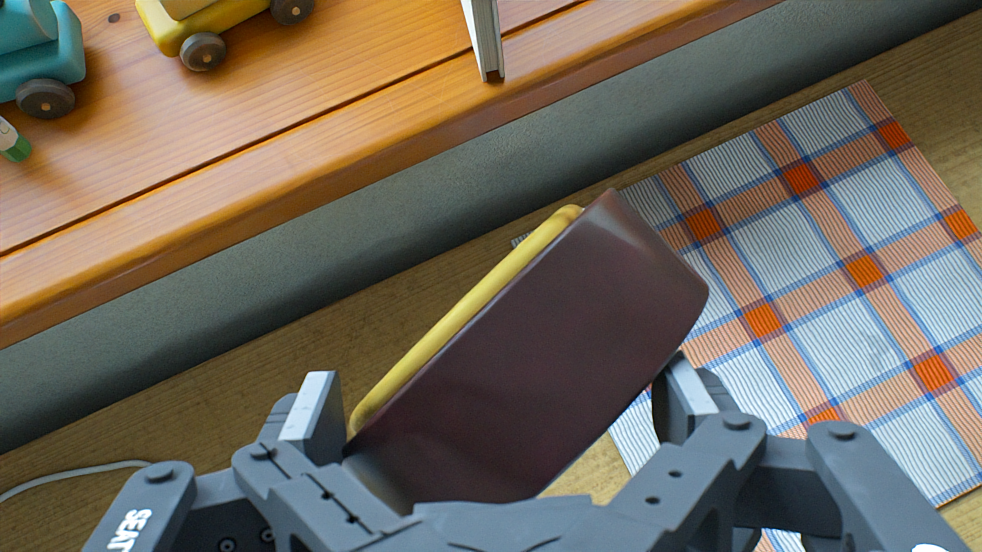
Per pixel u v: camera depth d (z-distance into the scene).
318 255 0.536
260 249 0.498
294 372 0.529
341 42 0.421
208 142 0.406
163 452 0.517
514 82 0.405
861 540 0.134
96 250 0.390
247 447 0.167
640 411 0.500
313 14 0.428
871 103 0.561
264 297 0.553
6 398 0.520
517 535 0.136
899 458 0.479
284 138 0.404
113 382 0.565
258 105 0.411
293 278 0.548
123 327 0.507
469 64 0.410
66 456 0.521
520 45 0.412
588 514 0.125
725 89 0.583
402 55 0.415
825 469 0.150
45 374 0.515
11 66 0.395
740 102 0.612
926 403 0.489
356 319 0.538
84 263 0.388
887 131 0.553
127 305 0.487
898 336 0.504
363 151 0.398
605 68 0.419
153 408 0.528
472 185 0.544
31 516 0.509
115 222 0.394
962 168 0.543
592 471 0.493
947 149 0.549
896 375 0.496
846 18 0.569
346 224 0.517
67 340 0.492
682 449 0.147
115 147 0.409
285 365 0.531
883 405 0.490
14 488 0.512
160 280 0.480
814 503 0.158
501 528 0.138
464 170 0.522
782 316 0.514
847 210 0.535
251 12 0.415
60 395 0.548
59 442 0.525
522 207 0.606
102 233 0.393
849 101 0.563
